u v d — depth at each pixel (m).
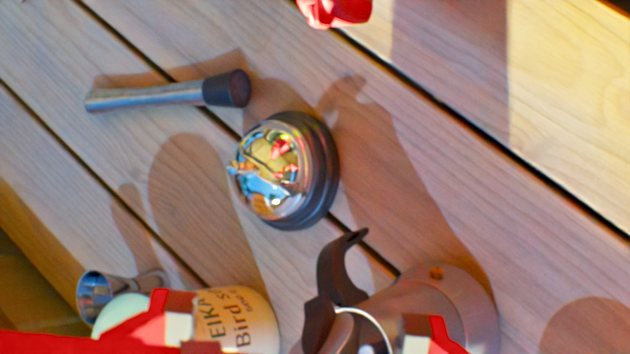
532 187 0.671
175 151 0.862
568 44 0.659
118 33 0.928
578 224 0.651
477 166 0.695
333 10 0.628
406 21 0.732
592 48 0.649
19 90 0.987
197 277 0.852
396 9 0.737
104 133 0.914
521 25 0.679
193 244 0.846
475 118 0.697
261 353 0.762
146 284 0.840
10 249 1.062
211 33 0.843
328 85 0.771
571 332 0.651
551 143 0.663
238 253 0.817
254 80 0.814
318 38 0.778
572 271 0.652
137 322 0.263
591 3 0.651
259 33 0.813
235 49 0.827
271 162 0.724
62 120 0.949
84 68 0.933
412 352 0.278
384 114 0.741
